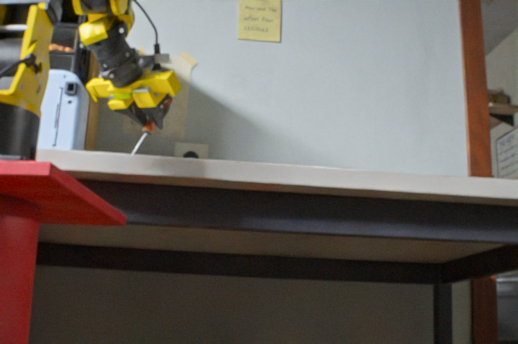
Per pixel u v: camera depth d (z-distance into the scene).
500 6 4.141
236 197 0.811
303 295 1.525
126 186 0.797
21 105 0.602
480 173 1.641
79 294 1.462
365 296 1.542
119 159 0.767
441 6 1.759
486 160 1.652
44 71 0.674
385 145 1.640
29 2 0.676
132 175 0.768
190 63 1.626
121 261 1.416
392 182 0.802
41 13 0.668
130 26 1.065
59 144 0.820
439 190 0.807
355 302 1.536
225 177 0.777
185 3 1.666
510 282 3.316
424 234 0.829
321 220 0.817
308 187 0.795
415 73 1.699
